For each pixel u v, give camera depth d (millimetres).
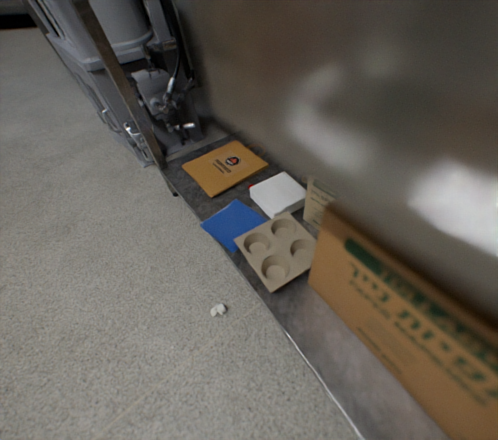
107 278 977
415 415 526
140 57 1150
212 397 710
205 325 829
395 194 78
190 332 820
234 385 721
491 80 83
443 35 87
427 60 92
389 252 381
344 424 660
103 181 1367
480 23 80
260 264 709
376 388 551
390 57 100
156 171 1398
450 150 99
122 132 1300
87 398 743
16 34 2985
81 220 1189
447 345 380
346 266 489
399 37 96
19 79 2257
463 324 338
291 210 871
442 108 95
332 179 158
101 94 1151
